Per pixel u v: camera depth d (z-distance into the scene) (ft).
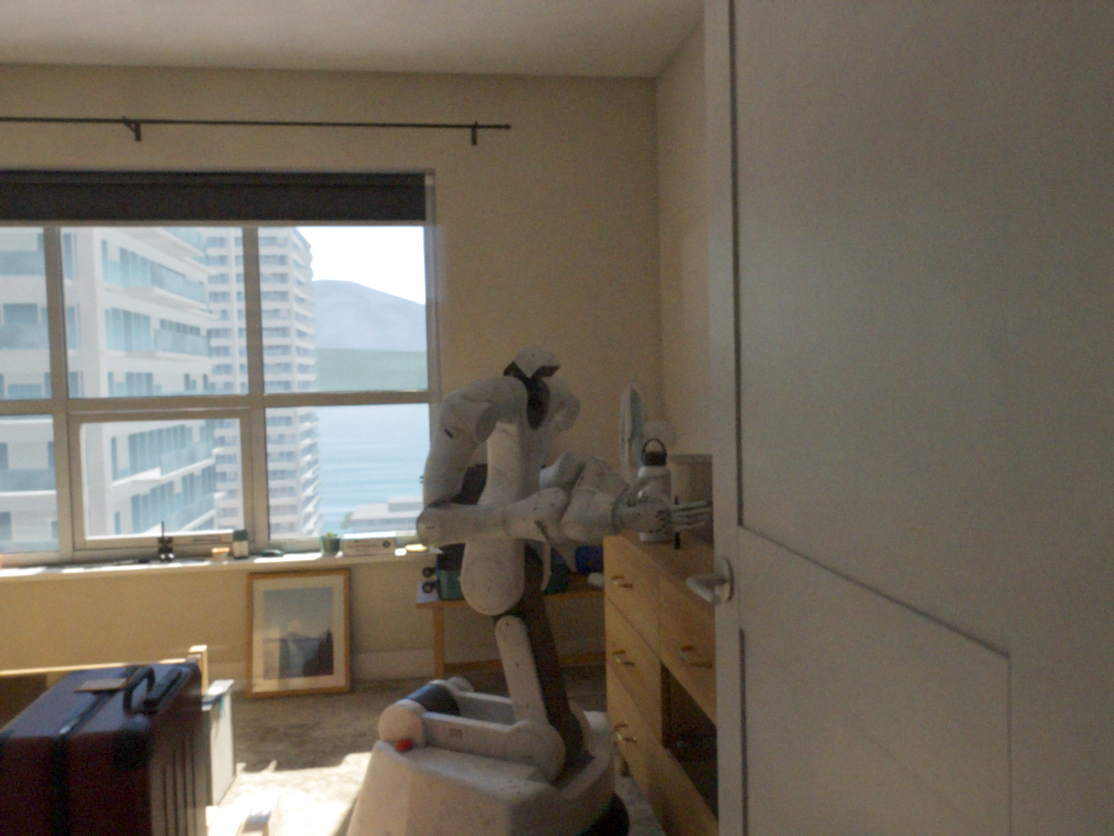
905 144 2.664
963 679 2.410
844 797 3.219
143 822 4.745
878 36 2.805
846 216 3.060
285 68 12.160
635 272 12.989
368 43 11.335
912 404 2.669
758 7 3.822
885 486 2.847
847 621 3.099
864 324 2.954
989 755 2.305
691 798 6.430
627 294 12.985
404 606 12.703
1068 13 1.937
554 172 12.766
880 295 2.842
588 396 12.962
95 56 11.555
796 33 3.433
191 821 5.565
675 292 12.262
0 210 11.991
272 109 12.189
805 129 3.376
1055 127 1.987
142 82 11.942
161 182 12.189
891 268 2.768
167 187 12.278
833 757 3.301
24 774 4.621
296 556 12.541
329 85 12.283
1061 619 2.017
